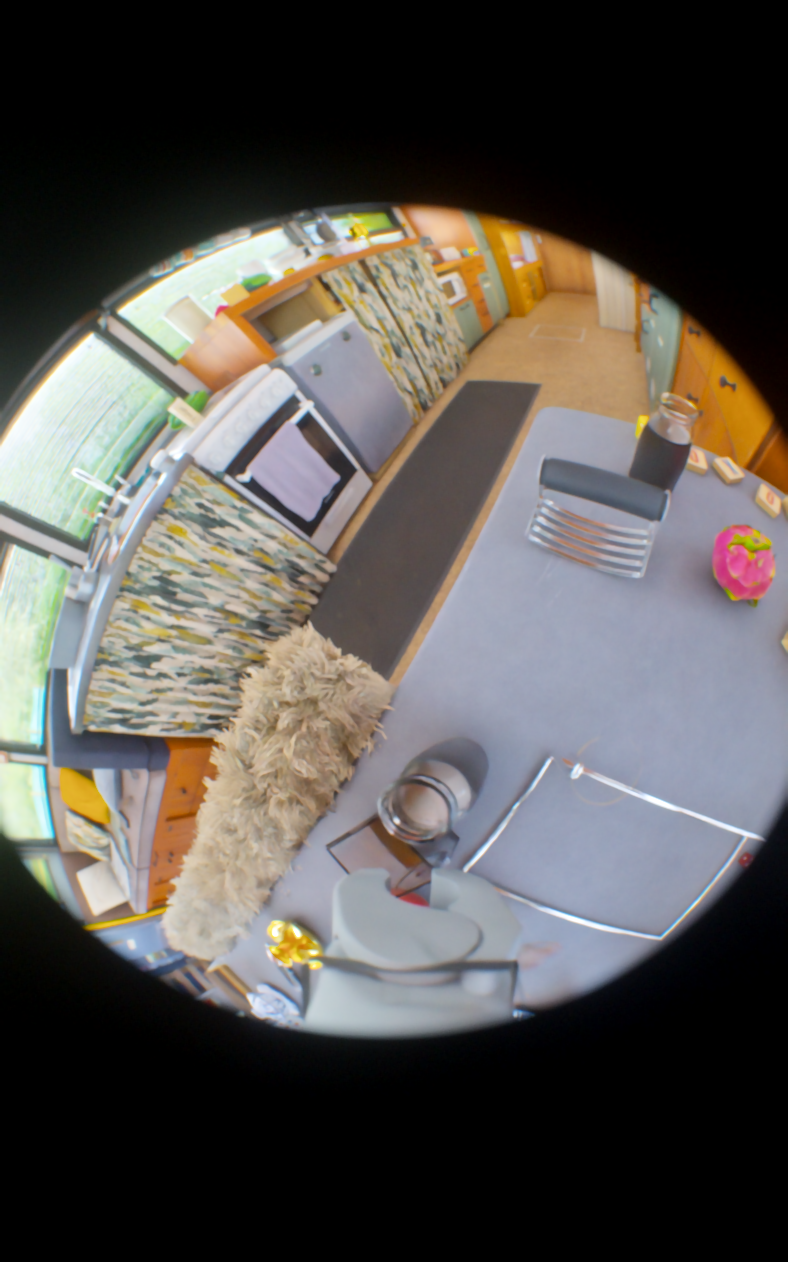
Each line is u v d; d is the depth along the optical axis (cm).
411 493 133.4
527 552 28.0
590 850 16.4
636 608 21.5
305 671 26.2
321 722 27.7
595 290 122.3
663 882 10.6
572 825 18.2
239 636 106.8
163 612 76.7
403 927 5.8
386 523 133.9
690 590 18.9
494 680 25.9
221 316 45.3
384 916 6.6
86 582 67.7
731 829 7.8
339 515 133.8
